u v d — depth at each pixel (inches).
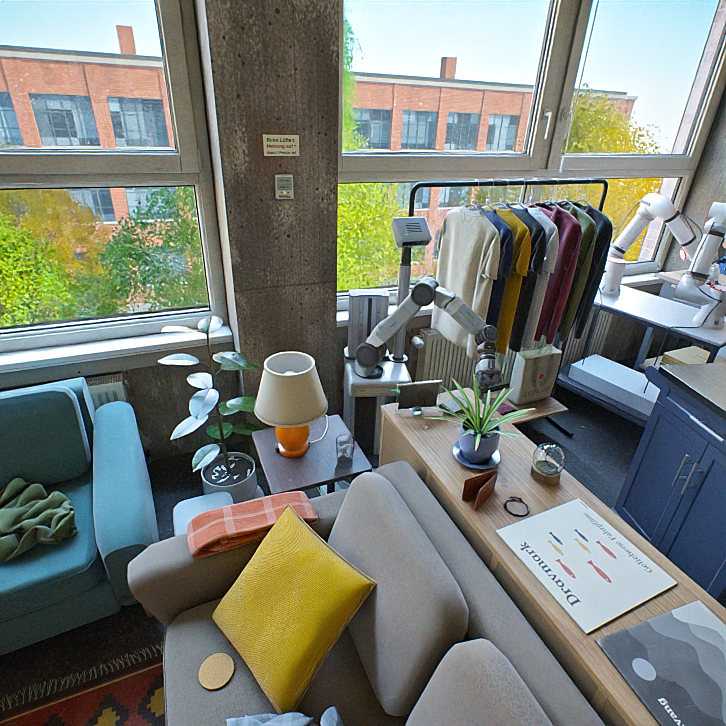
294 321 91.44
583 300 100.29
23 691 63.23
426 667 42.53
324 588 48.72
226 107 70.86
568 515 53.30
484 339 72.26
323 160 79.94
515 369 115.19
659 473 78.64
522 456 62.56
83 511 69.33
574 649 40.16
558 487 57.55
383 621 46.66
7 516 63.03
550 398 121.31
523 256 86.36
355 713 47.48
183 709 47.25
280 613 49.39
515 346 97.69
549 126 105.51
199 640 53.33
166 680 50.01
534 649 40.78
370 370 84.04
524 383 113.99
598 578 46.11
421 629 42.56
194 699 48.05
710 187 131.70
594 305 113.67
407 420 68.87
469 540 53.72
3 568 60.38
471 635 42.97
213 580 57.58
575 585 45.32
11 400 68.77
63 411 71.62
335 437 79.08
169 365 96.74
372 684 48.22
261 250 82.67
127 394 95.99
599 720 36.48
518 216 90.89
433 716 39.54
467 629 42.76
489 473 55.06
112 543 59.19
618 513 88.99
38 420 69.93
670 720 35.37
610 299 114.89
